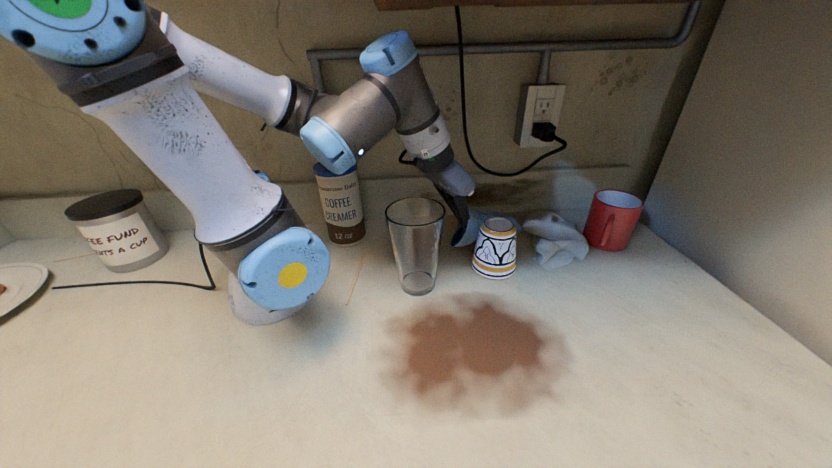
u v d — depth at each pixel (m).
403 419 0.330
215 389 0.366
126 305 0.492
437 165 0.413
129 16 0.175
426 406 0.341
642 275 0.514
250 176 0.280
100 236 0.521
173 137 0.222
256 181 0.286
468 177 0.414
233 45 0.528
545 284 0.504
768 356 0.377
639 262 0.544
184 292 0.515
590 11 0.531
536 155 0.668
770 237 0.447
